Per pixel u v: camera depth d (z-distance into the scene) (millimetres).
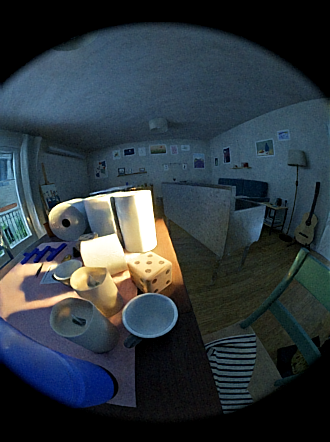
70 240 526
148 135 3118
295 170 1107
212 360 183
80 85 587
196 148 3816
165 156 3889
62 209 469
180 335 147
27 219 1377
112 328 139
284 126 910
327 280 70
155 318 182
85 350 105
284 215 1559
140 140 3523
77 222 510
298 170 1045
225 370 138
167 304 176
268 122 1190
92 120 1617
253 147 1904
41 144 1491
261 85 453
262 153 1724
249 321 261
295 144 894
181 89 1008
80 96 808
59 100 692
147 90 1023
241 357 166
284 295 615
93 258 249
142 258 265
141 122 2168
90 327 94
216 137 3183
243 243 814
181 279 282
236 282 956
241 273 1046
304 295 483
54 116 997
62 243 474
